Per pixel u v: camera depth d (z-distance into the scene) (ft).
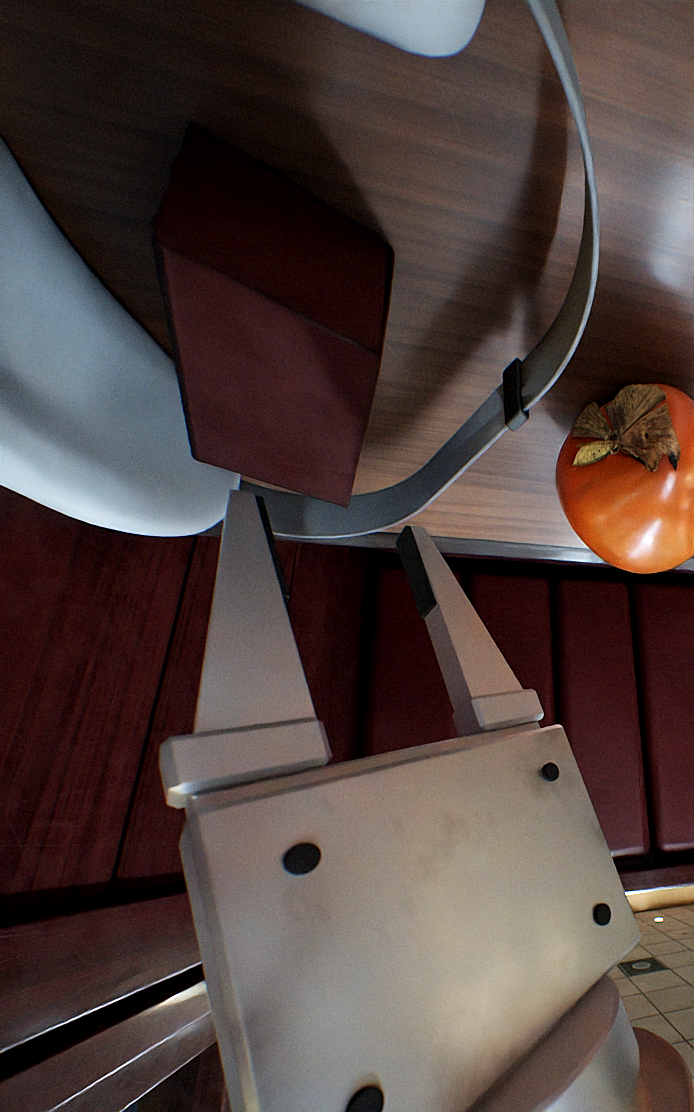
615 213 0.448
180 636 0.947
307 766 0.318
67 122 0.365
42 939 0.631
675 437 0.533
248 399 0.439
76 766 0.708
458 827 0.349
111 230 0.429
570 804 0.441
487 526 0.889
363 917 0.280
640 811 2.426
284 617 0.351
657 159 0.414
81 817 0.716
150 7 0.319
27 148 0.376
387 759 0.364
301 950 0.253
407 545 0.484
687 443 0.537
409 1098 0.261
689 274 0.505
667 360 0.597
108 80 0.347
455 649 0.457
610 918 0.412
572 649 2.548
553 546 0.976
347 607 2.038
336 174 0.406
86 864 0.724
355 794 0.306
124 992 0.769
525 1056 0.320
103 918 0.729
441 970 0.300
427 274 0.484
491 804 0.378
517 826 0.388
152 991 0.889
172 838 0.917
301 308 0.376
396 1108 0.255
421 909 0.306
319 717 1.698
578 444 0.602
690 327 0.559
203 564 1.024
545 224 0.452
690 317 0.548
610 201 0.439
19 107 0.356
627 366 0.601
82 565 0.722
